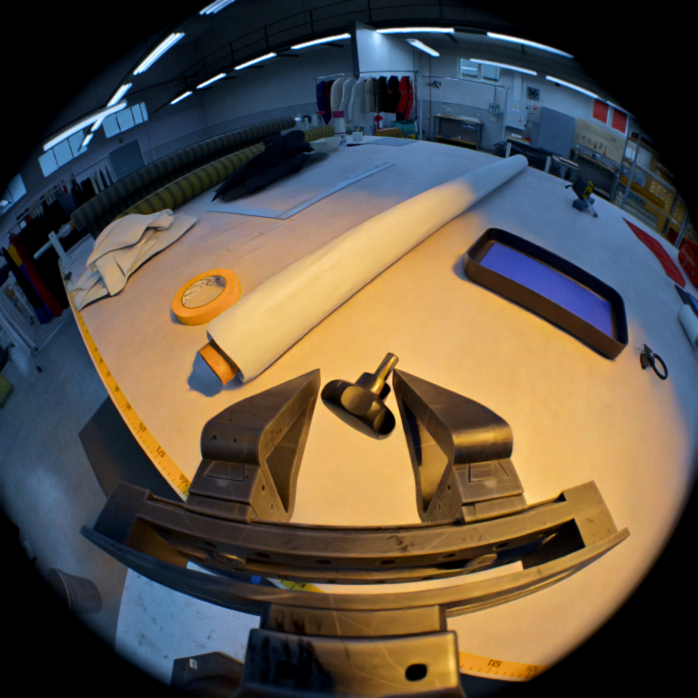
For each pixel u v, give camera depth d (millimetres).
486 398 268
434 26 2108
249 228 563
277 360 321
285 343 288
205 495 62
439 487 78
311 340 336
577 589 121
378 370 144
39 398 1407
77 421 1269
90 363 1600
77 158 5035
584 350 291
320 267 304
